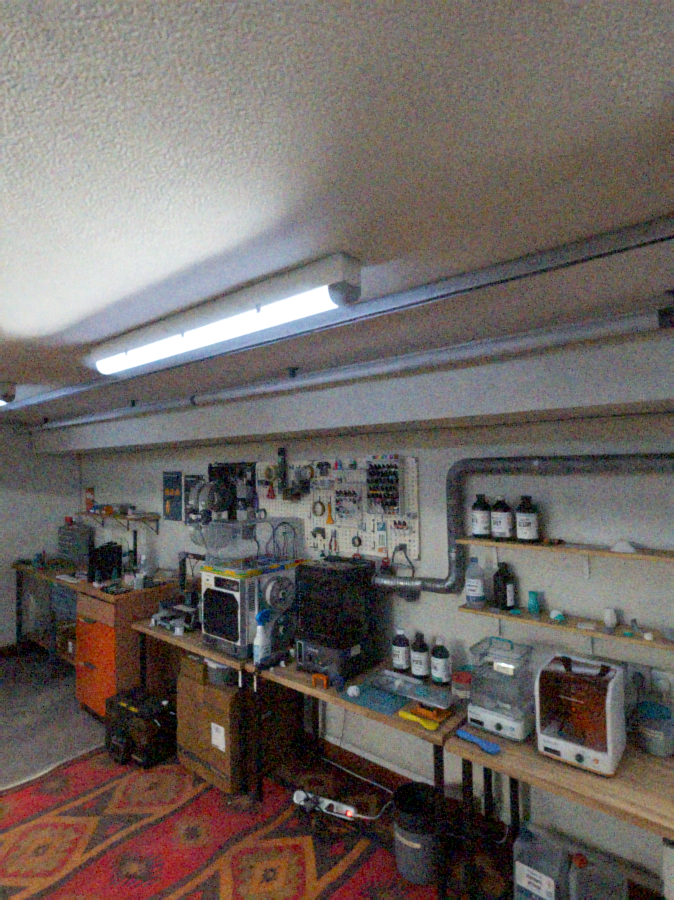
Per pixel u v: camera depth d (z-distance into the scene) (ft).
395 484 8.911
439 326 5.811
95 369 6.404
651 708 6.041
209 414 10.280
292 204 3.047
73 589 13.306
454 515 8.080
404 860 7.083
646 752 5.961
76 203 2.987
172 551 13.979
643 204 3.129
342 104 2.213
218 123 2.319
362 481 9.581
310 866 7.342
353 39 1.876
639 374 5.307
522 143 2.508
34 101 2.159
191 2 1.715
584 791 5.279
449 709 7.033
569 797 5.316
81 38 1.849
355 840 7.832
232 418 9.790
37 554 16.601
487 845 7.600
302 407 8.555
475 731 6.503
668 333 5.145
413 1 1.727
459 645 8.310
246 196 2.947
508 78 2.082
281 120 2.307
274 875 7.192
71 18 1.766
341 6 1.741
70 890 7.006
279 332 5.656
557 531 7.335
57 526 17.286
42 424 14.795
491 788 7.625
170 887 7.021
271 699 9.803
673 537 6.414
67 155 2.532
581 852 6.989
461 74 2.055
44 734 11.214
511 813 7.346
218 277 4.189
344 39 1.876
